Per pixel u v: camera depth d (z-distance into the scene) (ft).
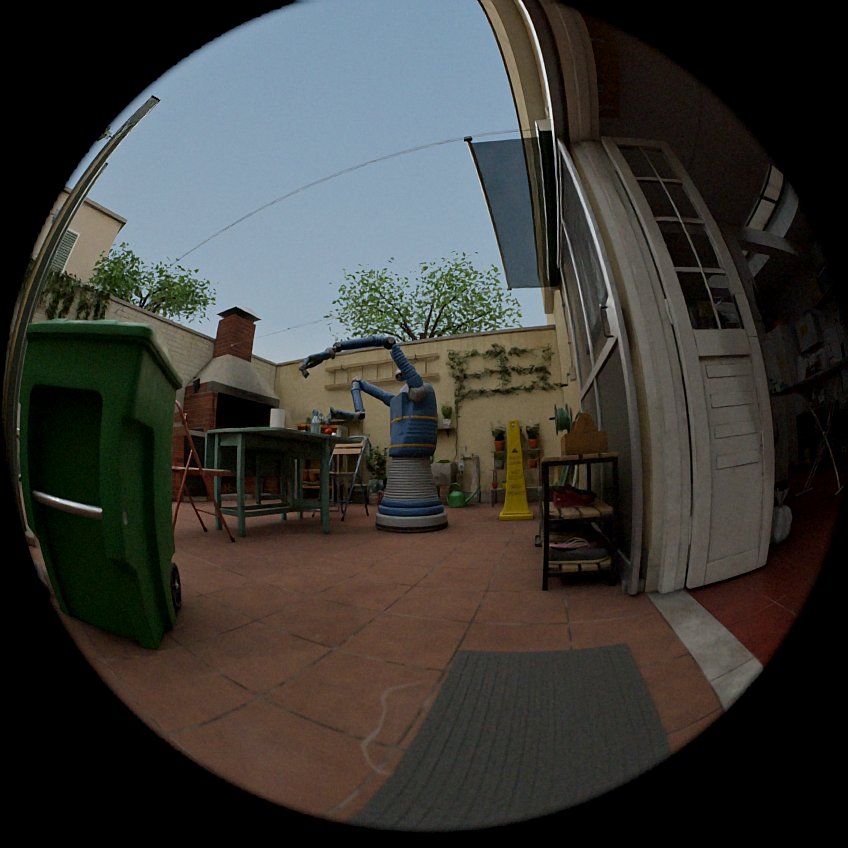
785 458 5.478
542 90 4.389
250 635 2.323
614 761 0.667
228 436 7.098
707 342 2.949
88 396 1.661
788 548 2.186
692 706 0.817
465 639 2.604
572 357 10.035
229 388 13.680
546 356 15.082
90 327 1.476
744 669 0.774
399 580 4.431
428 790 0.750
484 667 2.059
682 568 2.779
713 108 2.625
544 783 0.680
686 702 0.904
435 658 2.272
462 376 16.239
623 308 3.811
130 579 1.570
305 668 1.962
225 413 15.667
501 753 1.034
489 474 15.080
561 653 2.110
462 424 15.858
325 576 4.442
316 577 4.356
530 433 14.272
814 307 5.764
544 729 1.196
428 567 5.104
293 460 8.388
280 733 1.100
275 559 5.059
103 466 1.494
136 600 1.546
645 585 2.992
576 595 3.359
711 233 3.002
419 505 8.434
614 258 3.758
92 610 1.259
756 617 1.344
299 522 9.139
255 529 7.474
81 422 1.623
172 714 0.807
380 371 17.676
